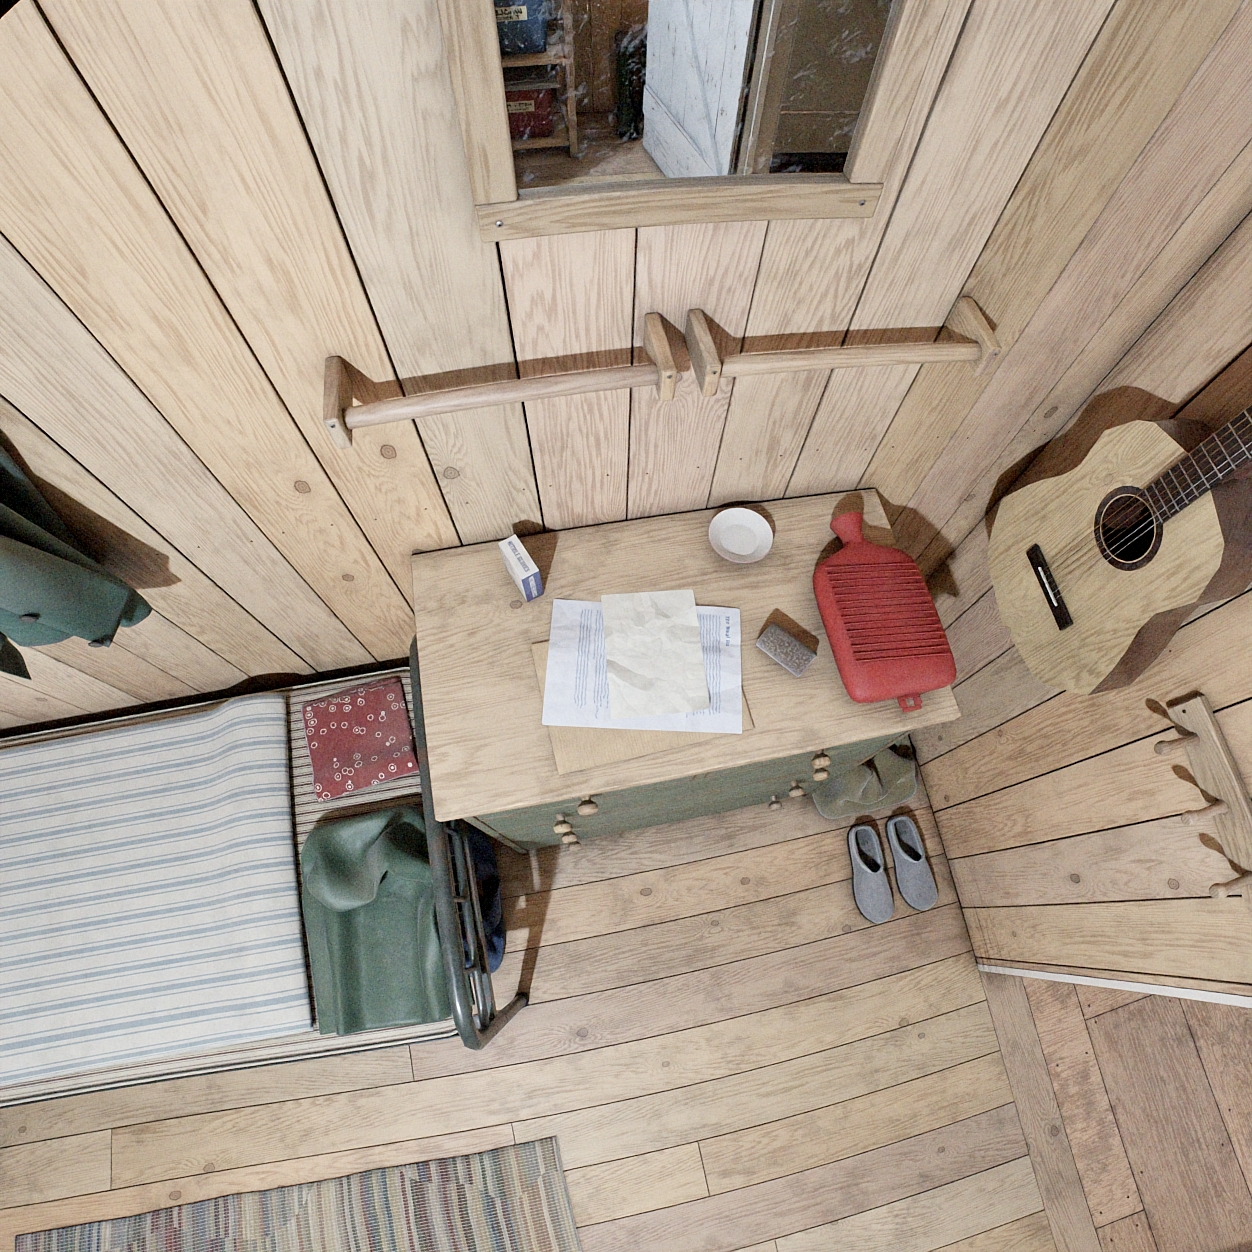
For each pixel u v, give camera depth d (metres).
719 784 1.269
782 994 1.652
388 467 0.880
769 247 0.672
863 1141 1.526
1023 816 1.422
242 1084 1.487
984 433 1.088
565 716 0.997
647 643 1.045
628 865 1.752
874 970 1.683
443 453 0.881
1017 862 1.466
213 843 1.216
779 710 1.024
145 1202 1.376
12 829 1.202
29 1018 1.082
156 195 0.486
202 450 0.760
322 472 0.856
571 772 0.972
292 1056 1.126
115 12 0.375
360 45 0.424
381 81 0.449
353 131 0.478
